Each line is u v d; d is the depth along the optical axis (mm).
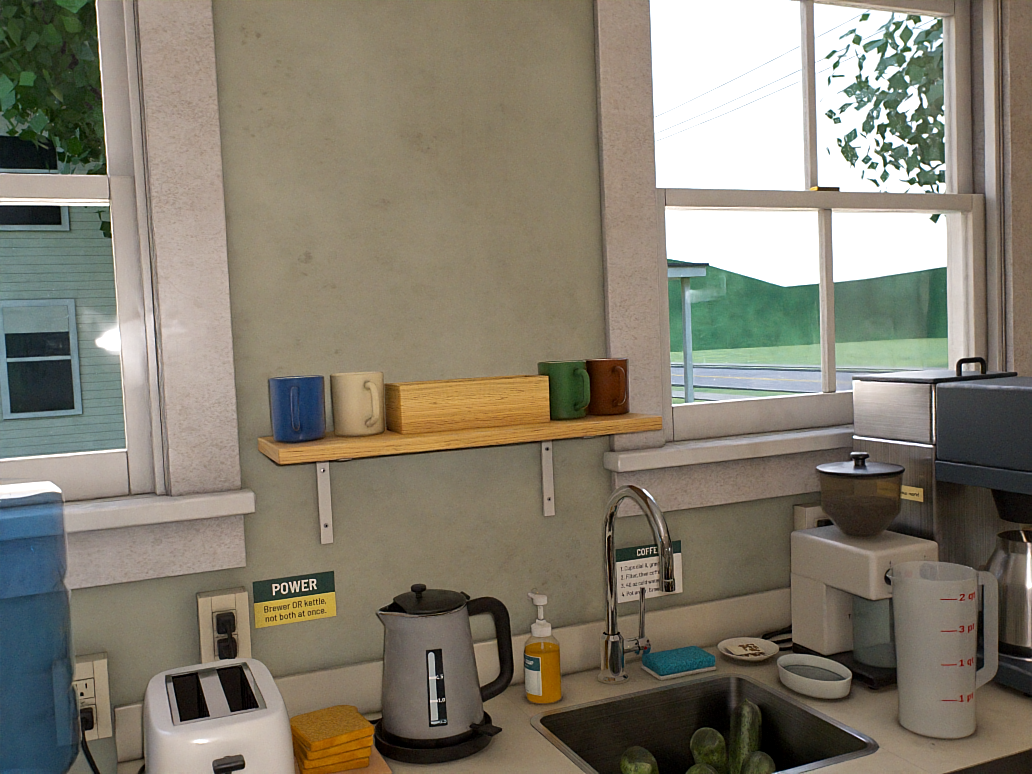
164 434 1457
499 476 1674
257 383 1508
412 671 1400
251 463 1509
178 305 1439
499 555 1680
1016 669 1537
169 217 1429
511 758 1392
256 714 1108
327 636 1566
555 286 1703
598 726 1579
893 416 1743
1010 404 1515
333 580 1566
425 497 1623
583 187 1717
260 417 1512
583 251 1722
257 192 1497
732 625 1857
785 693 1590
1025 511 1575
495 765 1372
